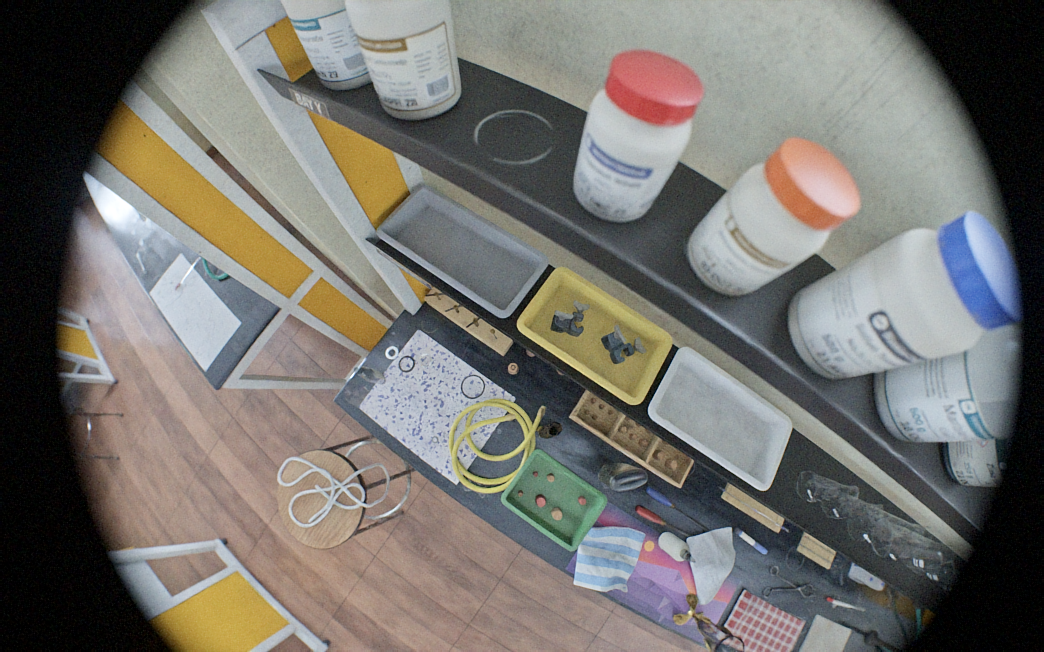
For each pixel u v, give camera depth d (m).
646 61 0.155
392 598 1.319
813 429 0.548
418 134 0.260
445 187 0.637
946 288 0.116
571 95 0.305
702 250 0.216
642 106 0.151
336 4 0.197
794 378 0.181
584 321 0.566
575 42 0.251
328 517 0.856
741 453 0.514
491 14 0.263
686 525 0.785
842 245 0.254
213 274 0.884
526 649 1.290
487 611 1.337
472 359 0.881
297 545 1.346
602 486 0.805
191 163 0.463
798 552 0.768
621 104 0.157
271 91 0.269
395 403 0.829
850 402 0.213
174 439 1.418
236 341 0.843
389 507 1.450
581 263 0.586
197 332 0.838
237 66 0.235
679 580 0.738
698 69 0.215
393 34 0.185
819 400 0.182
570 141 0.267
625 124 0.166
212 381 0.801
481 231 0.590
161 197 0.446
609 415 0.855
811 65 0.163
